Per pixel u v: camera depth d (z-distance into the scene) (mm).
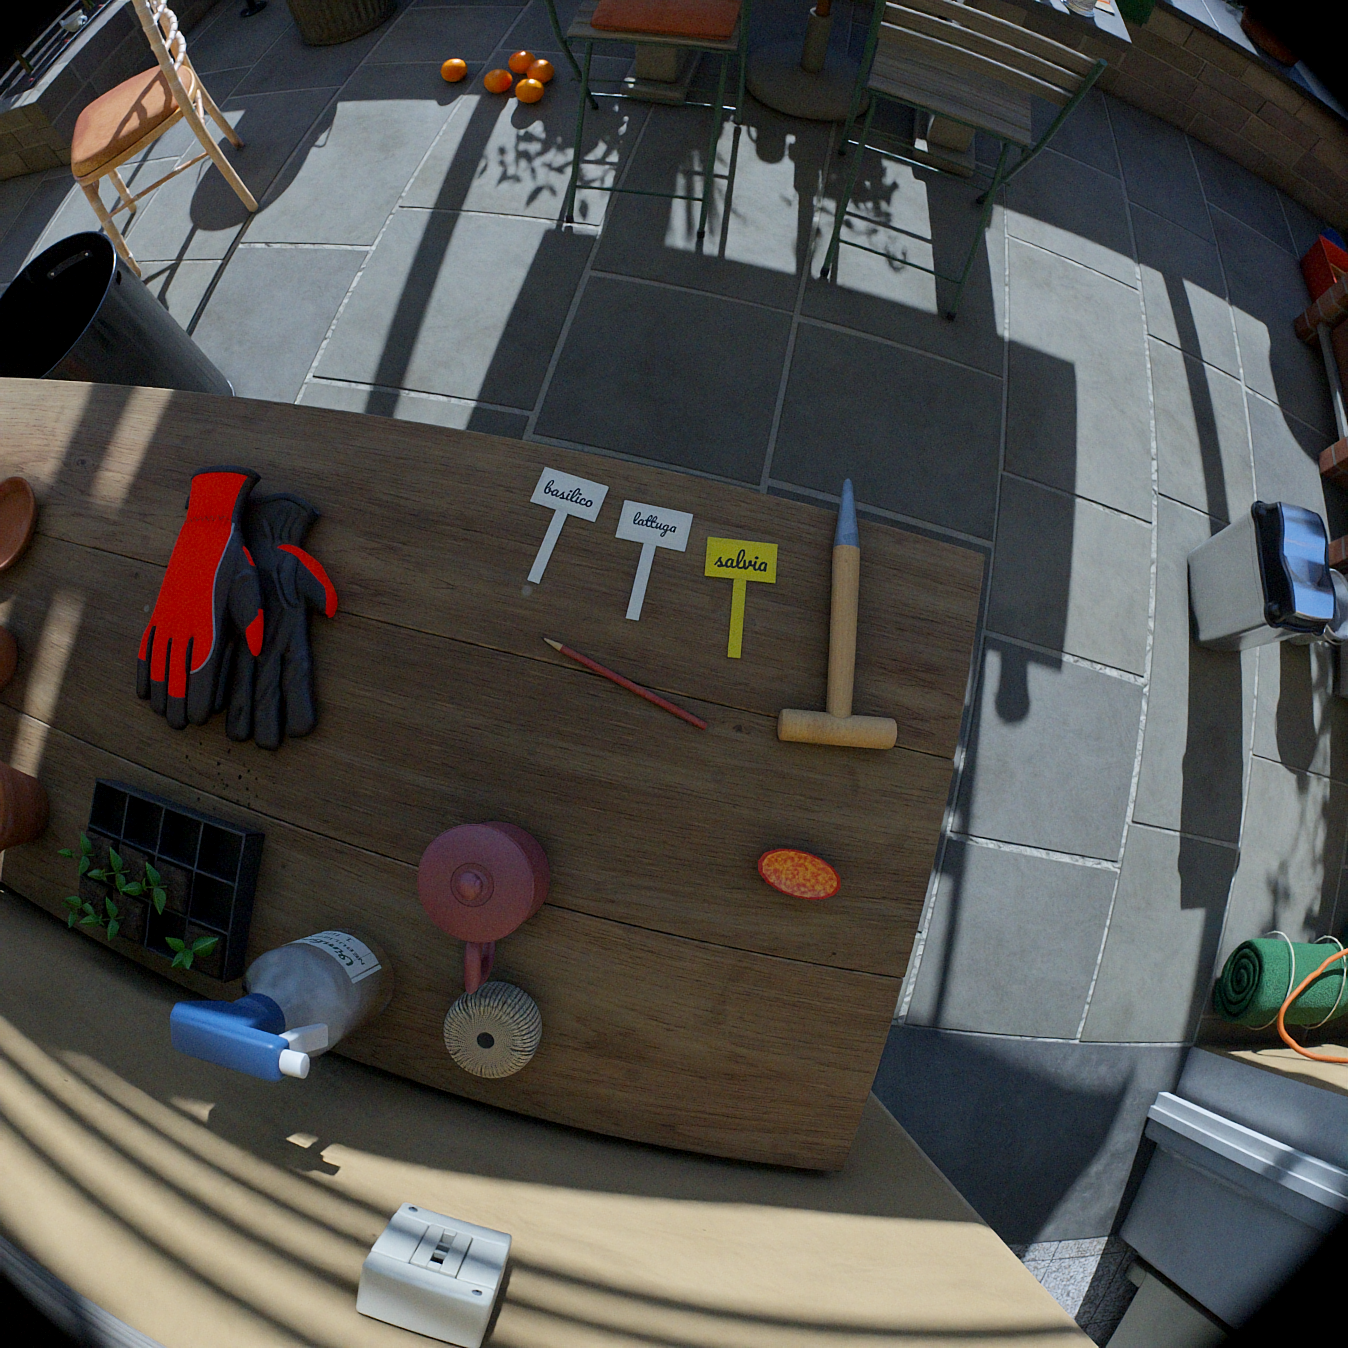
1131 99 1914
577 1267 396
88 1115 350
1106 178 1838
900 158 1681
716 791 668
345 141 1825
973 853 1488
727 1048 627
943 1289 405
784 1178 602
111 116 1289
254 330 1700
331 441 725
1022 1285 401
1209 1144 1103
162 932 625
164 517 712
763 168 1791
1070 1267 1289
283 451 723
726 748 674
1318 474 1666
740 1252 453
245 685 659
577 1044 627
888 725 653
